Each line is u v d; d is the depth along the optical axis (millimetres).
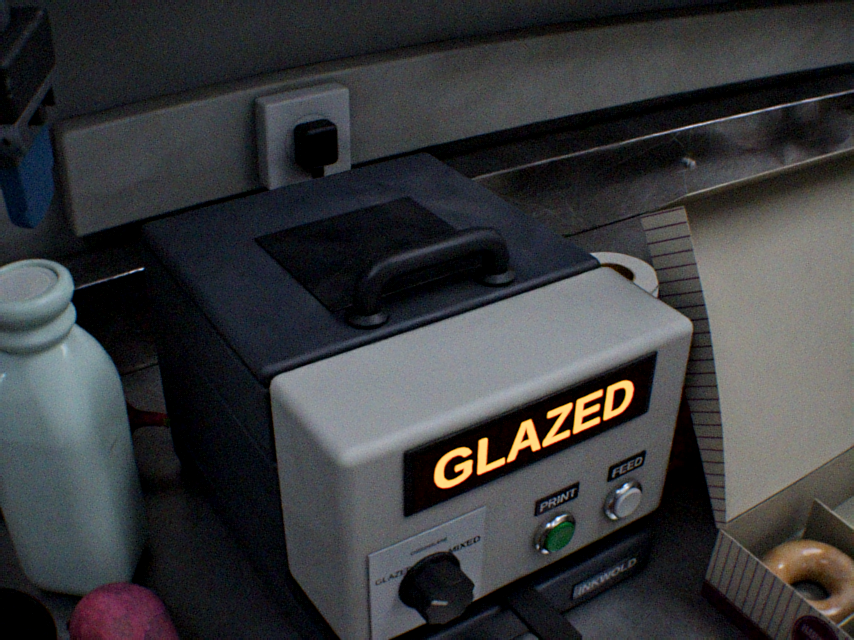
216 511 737
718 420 621
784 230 694
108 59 839
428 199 728
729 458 657
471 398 527
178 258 654
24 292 573
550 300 609
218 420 654
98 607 582
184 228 690
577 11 1095
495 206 719
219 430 659
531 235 682
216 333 604
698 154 1210
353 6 946
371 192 737
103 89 850
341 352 571
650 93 1158
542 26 1067
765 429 674
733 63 1214
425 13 993
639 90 1146
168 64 873
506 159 1078
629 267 981
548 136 1136
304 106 895
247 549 692
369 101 960
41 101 474
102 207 860
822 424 702
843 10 1293
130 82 861
